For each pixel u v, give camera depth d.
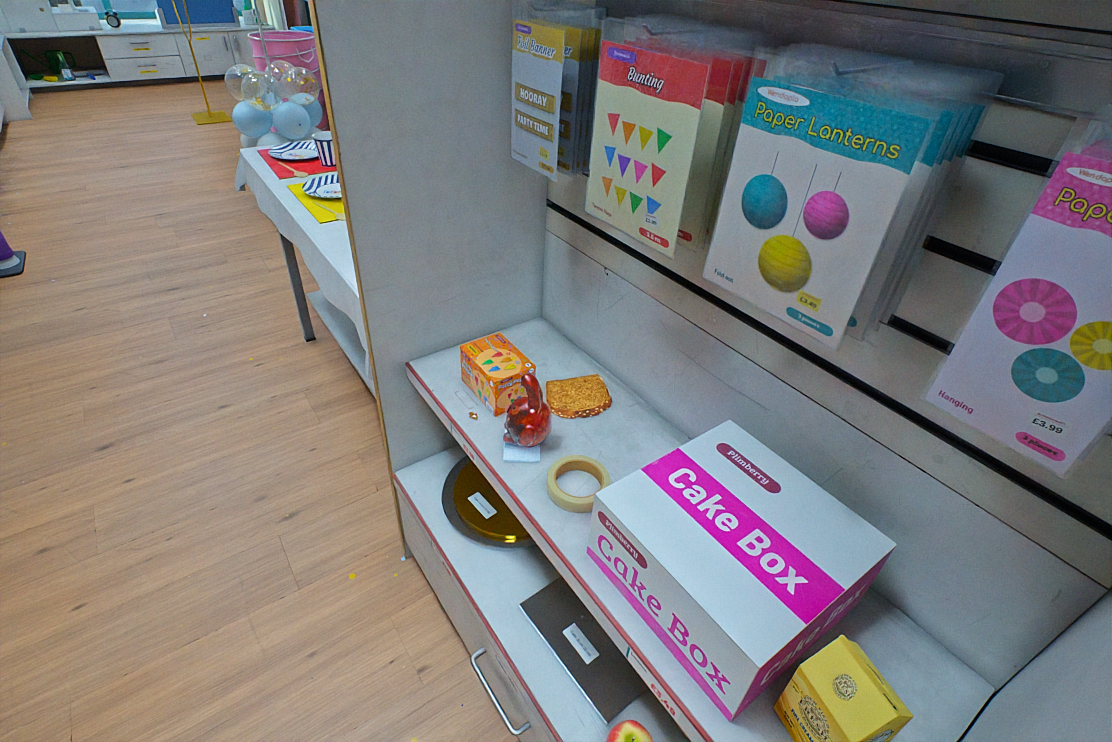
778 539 0.718
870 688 0.575
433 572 1.316
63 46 5.602
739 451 0.839
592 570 0.818
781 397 0.846
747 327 0.858
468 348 1.094
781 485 0.790
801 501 0.769
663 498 0.763
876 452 0.747
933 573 0.733
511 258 1.216
